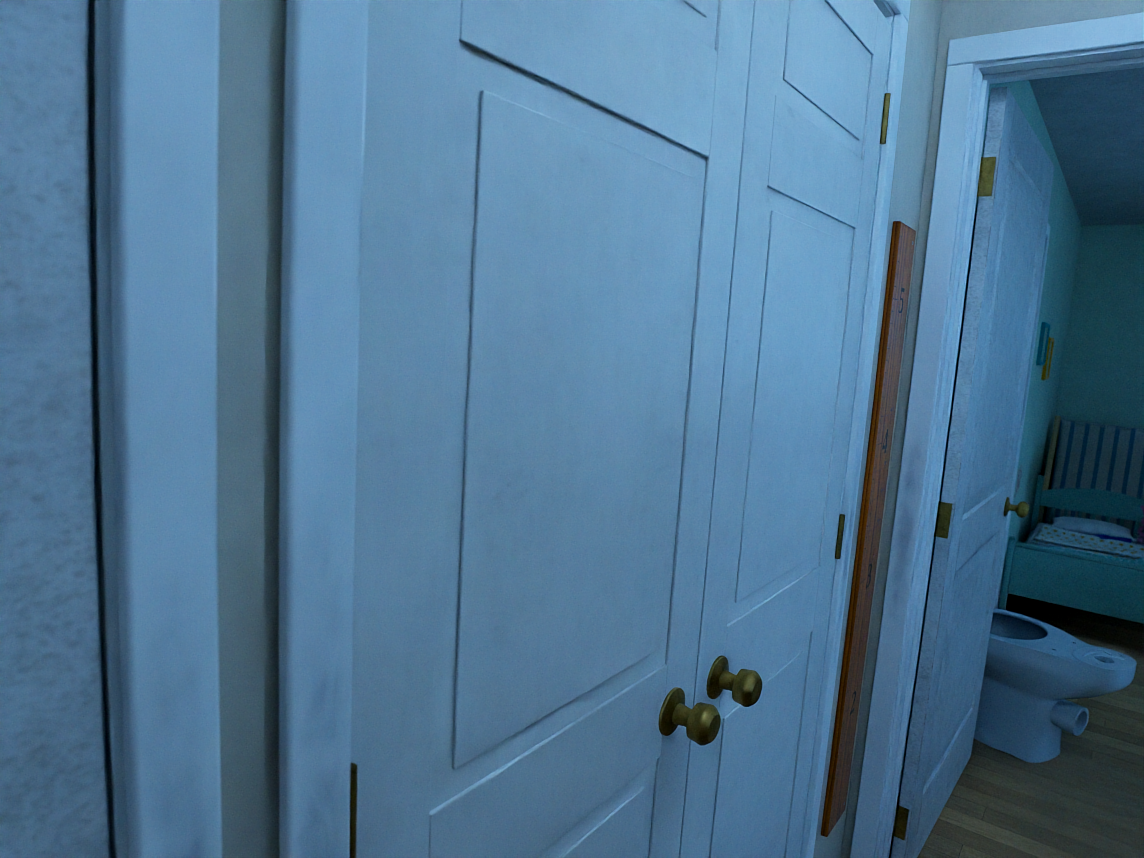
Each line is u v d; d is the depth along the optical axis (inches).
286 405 18.44
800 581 52.88
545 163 25.60
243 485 18.23
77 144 14.44
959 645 83.56
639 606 34.85
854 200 51.65
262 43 17.13
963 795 94.48
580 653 31.36
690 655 39.91
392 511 22.14
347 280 19.17
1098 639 150.18
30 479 14.56
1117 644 148.01
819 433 52.08
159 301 15.54
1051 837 86.81
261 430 18.43
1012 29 60.98
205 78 15.66
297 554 19.03
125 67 14.42
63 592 15.29
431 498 23.34
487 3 22.48
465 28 21.93
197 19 15.36
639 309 31.54
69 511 15.20
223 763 18.72
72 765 15.83
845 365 54.67
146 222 15.12
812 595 55.53
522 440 26.55
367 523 21.45
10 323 13.96
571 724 31.59
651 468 34.07
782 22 39.41
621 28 27.95
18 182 13.75
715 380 38.01
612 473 31.52
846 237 51.86
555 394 27.72
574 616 30.63
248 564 18.61
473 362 24.09
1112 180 162.89
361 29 18.50
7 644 14.58
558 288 27.05
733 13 34.65
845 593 60.56
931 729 77.19
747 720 48.23
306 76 17.50
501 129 23.71
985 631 97.12
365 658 22.03
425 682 24.16
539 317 26.42
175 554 16.50
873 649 71.57
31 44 13.61
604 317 29.58
